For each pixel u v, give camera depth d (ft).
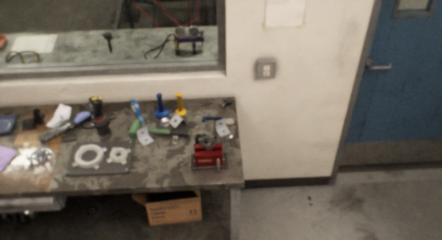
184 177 7.220
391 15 8.169
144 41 10.086
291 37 7.785
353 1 7.355
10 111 8.434
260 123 9.209
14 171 7.355
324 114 9.120
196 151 7.302
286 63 8.171
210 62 8.410
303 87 8.591
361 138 10.435
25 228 8.950
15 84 8.243
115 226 8.955
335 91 8.701
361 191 10.585
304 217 10.081
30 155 7.518
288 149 9.808
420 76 9.212
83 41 10.120
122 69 8.329
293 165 10.196
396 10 8.090
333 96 8.790
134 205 9.319
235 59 8.053
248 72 8.273
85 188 7.086
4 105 8.538
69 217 9.125
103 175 7.274
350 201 10.382
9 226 8.989
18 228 8.952
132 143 7.732
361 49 8.035
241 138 9.493
